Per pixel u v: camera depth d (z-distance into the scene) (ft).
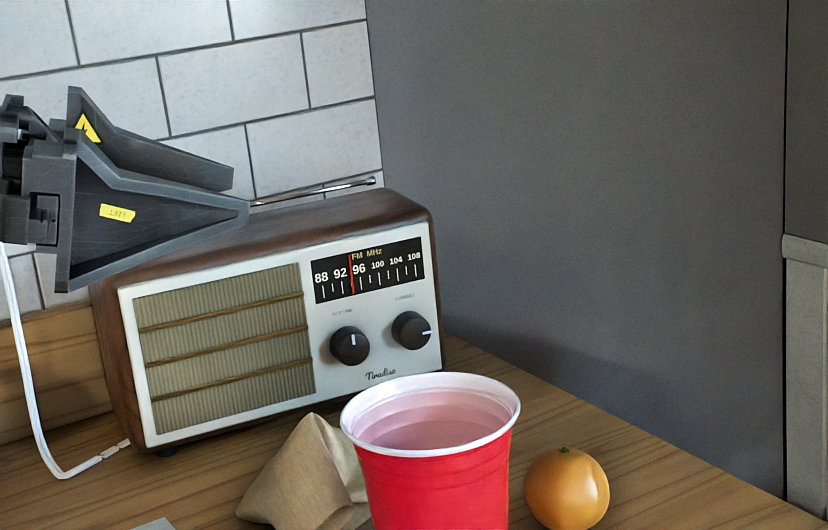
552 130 3.844
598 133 3.945
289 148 3.369
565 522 2.339
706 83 4.137
